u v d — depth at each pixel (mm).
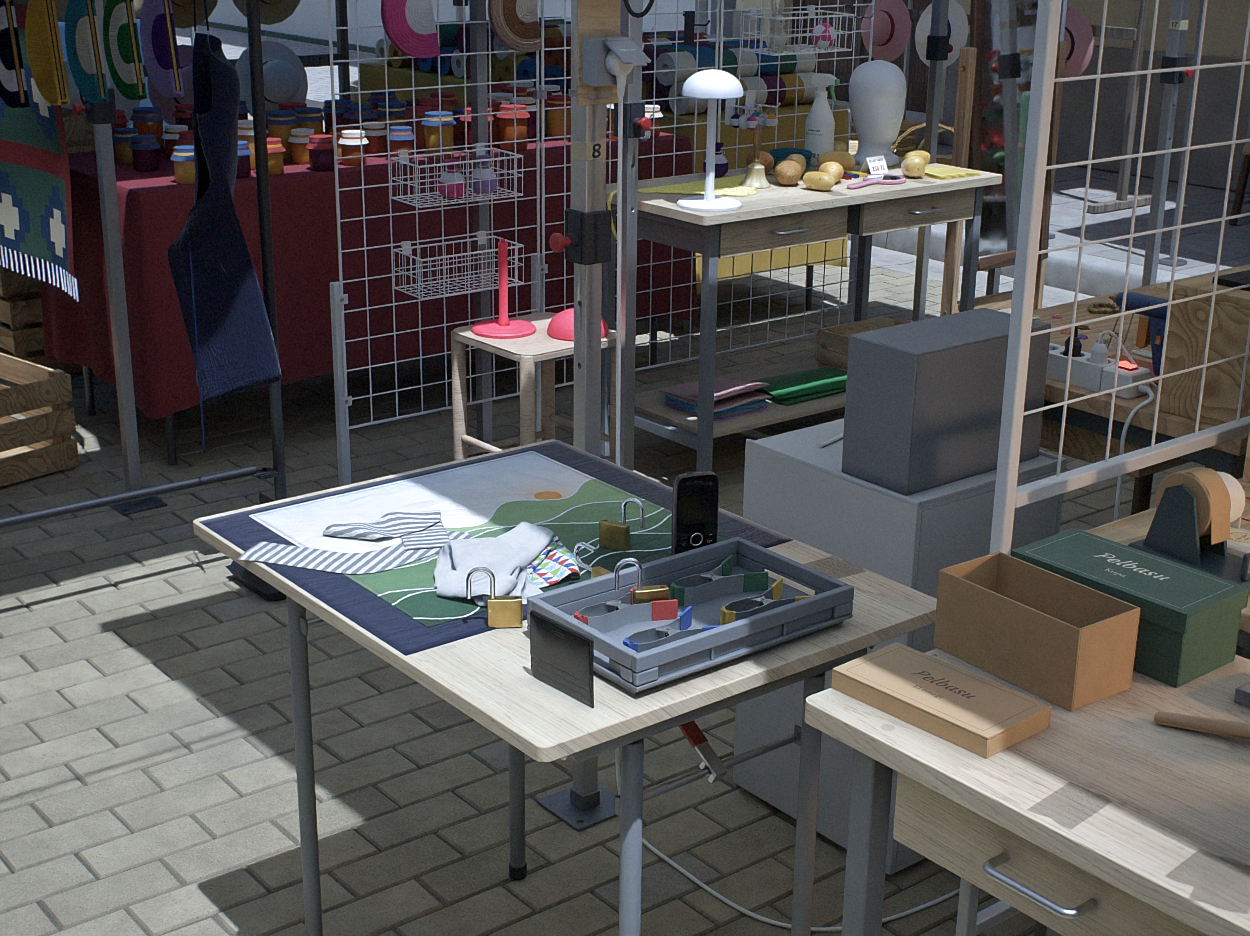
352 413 5117
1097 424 2752
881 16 8578
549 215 5105
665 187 4481
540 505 2348
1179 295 2577
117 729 3211
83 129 5283
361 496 2372
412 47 4062
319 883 2496
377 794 2996
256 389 5340
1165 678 1737
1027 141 1982
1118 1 8676
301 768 2423
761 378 4894
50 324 4983
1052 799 1515
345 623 1980
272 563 2139
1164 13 8485
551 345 4097
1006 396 2081
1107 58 8752
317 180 4603
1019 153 5279
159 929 2603
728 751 3160
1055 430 2851
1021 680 1721
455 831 2883
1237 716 1672
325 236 4659
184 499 4396
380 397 5278
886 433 2582
